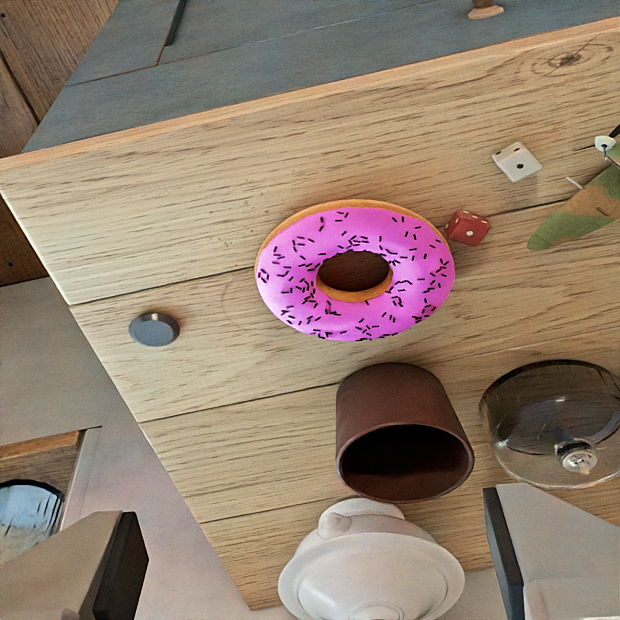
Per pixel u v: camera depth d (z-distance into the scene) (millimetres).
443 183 637
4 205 1532
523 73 601
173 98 684
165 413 726
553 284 679
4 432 1194
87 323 685
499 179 637
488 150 627
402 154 626
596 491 777
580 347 706
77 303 678
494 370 714
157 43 867
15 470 1151
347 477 659
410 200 643
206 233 651
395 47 669
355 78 622
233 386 715
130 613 167
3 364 1355
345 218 614
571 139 624
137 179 630
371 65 643
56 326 1424
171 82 727
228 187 635
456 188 639
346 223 615
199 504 772
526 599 140
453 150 626
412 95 607
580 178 638
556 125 619
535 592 140
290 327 691
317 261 630
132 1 1110
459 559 811
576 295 684
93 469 1081
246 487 765
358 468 681
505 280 676
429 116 614
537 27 632
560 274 675
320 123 614
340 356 705
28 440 1163
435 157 628
